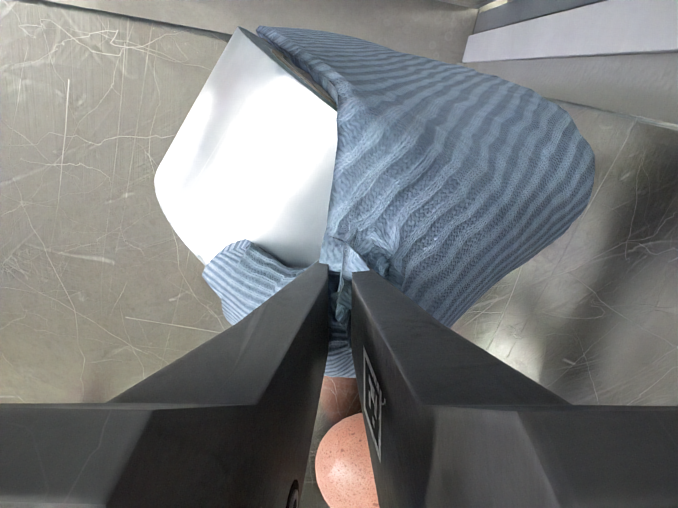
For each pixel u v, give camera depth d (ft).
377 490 0.242
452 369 0.173
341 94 0.306
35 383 0.821
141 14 3.019
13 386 0.824
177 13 3.018
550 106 0.412
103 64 0.602
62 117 0.629
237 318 0.344
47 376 0.814
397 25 3.056
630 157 0.656
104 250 0.713
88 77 0.608
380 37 3.086
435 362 0.178
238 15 3.026
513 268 0.433
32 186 0.670
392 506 0.205
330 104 0.327
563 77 1.777
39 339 0.781
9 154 0.650
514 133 0.369
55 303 0.752
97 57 0.598
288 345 0.193
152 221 0.693
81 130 0.637
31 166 0.657
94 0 2.982
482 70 2.771
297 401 0.217
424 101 0.381
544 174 0.365
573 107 0.628
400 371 0.173
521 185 0.350
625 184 0.672
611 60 1.479
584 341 0.787
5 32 0.584
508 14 2.459
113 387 0.824
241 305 0.327
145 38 0.589
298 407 0.220
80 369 0.808
